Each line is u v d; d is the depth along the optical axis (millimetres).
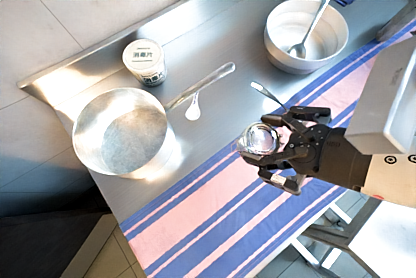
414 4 542
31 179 807
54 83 513
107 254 1200
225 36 651
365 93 143
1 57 427
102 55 532
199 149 531
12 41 416
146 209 482
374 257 470
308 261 1087
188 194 493
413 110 125
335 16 579
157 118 553
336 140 218
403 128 120
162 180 505
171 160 521
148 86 586
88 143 472
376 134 118
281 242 460
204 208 483
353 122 136
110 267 1180
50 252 752
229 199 490
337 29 584
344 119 558
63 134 710
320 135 259
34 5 392
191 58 623
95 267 1180
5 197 803
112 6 471
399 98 121
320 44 635
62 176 927
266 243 459
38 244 671
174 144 535
